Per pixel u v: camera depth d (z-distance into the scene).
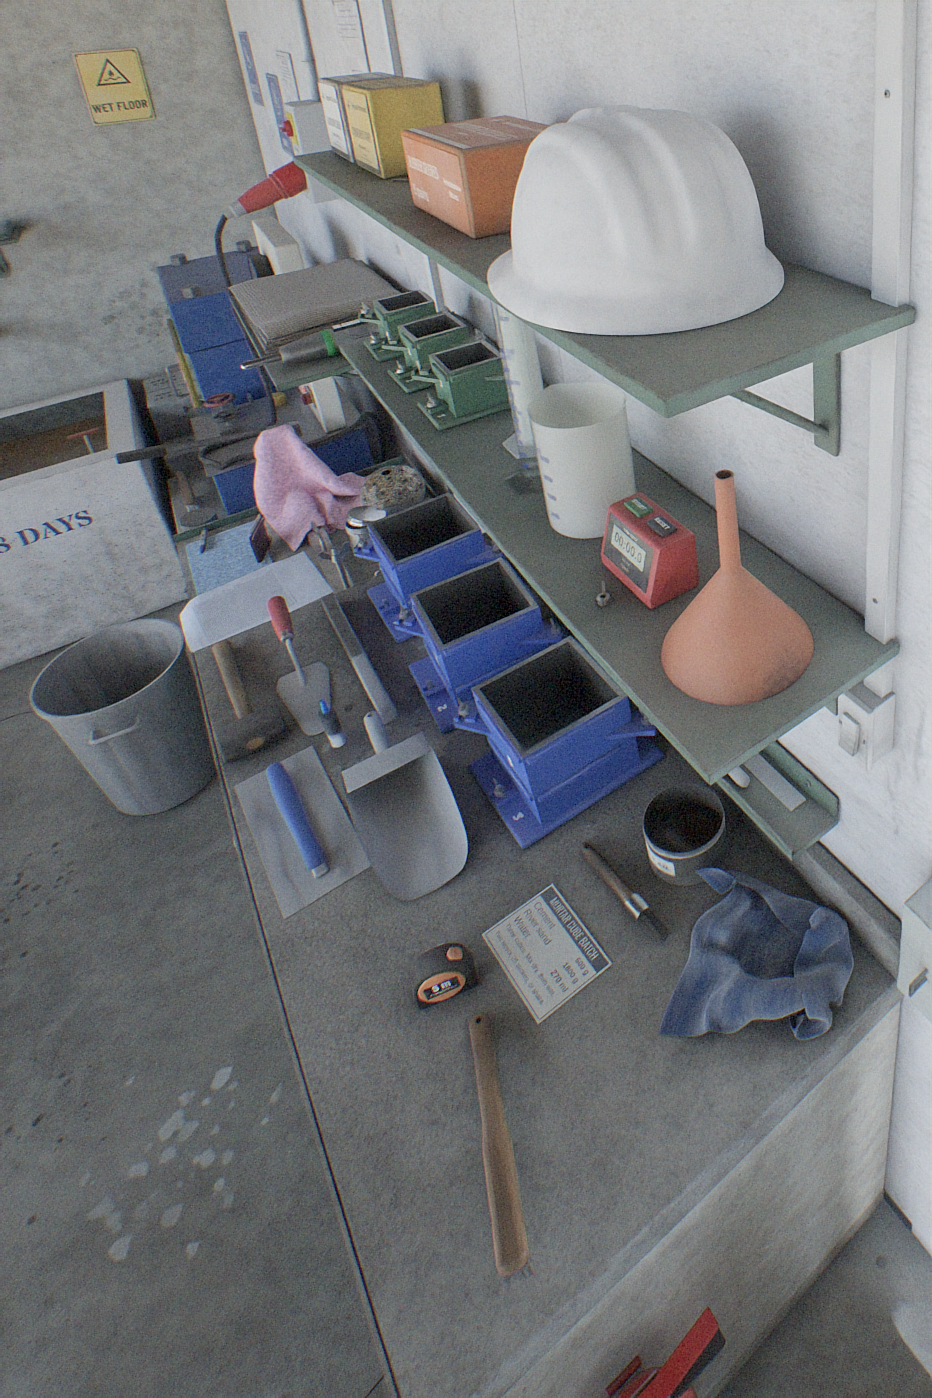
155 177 2.885
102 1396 1.041
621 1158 0.766
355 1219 0.709
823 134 0.649
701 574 0.856
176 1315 1.129
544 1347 0.655
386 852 1.062
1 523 2.294
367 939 0.965
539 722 1.262
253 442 2.149
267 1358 1.093
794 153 0.681
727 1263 0.911
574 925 0.993
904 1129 1.137
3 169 2.567
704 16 0.718
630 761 1.203
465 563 1.516
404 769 1.191
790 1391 1.083
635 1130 0.789
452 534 1.654
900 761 0.830
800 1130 0.916
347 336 1.546
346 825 1.111
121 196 2.828
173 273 2.425
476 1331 0.641
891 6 0.540
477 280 0.693
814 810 0.979
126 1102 1.391
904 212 0.596
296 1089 1.433
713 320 0.589
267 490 2.005
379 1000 0.899
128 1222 1.230
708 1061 0.852
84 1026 1.505
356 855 1.069
